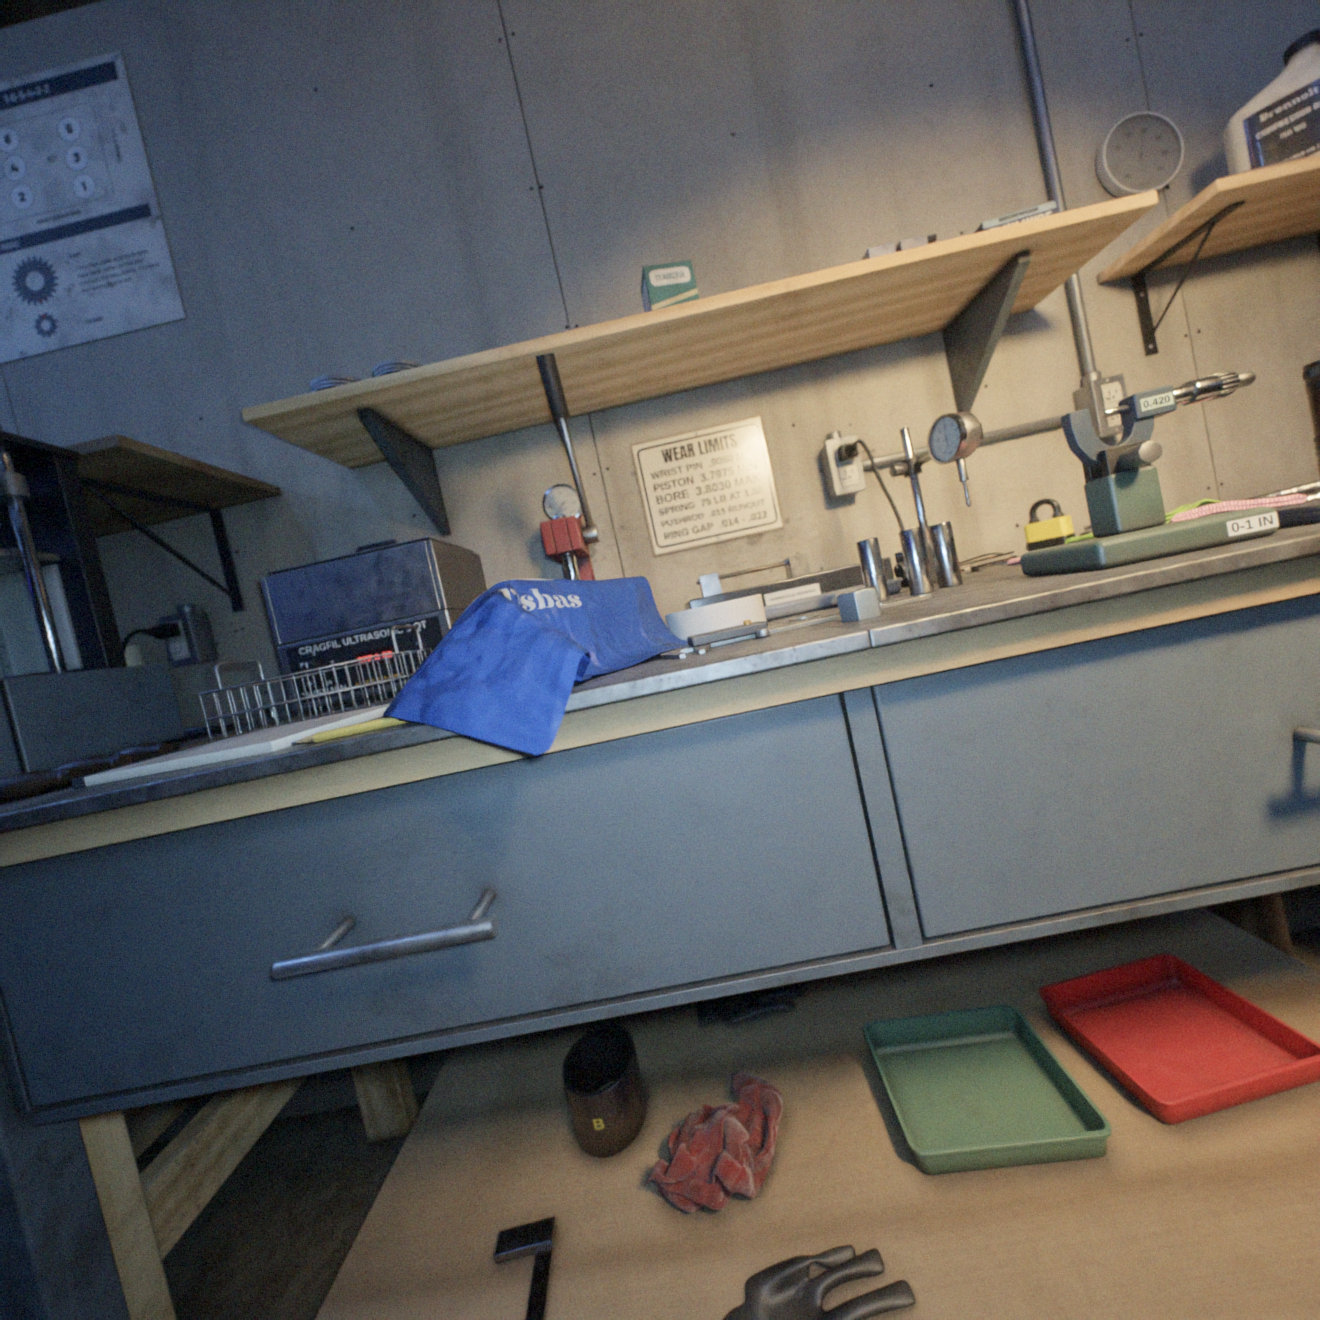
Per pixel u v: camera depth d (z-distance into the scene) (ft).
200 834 1.099
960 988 2.440
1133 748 1.035
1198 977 2.135
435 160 3.022
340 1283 1.785
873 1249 1.551
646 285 2.553
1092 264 2.936
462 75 2.998
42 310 3.116
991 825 1.049
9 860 1.045
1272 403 2.936
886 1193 1.704
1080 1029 1.997
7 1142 1.114
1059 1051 2.045
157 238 3.078
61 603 2.085
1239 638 1.020
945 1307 1.417
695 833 1.068
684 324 2.311
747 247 2.988
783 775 1.057
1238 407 2.942
